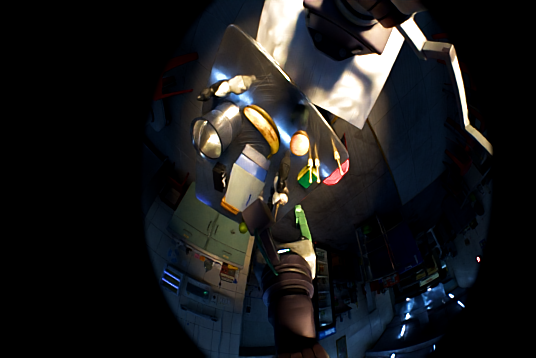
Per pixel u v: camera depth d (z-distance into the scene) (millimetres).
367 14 118
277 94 316
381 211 2242
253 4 442
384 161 1446
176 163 1148
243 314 2791
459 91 129
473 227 1391
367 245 2465
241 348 1966
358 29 156
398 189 1845
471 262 1671
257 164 467
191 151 1097
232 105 312
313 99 428
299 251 141
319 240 2856
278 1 206
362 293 4030
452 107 890
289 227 2347
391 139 1244
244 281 1636
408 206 2272
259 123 330
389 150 1341
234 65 242
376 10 65
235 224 1669
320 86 399
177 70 511
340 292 3227
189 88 674
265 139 403
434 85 793
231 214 690
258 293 3611
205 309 926
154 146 853
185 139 979
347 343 2253
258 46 230
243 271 1714
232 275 1397
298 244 151
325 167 503
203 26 401
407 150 1344
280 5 216
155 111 464
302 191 586
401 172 1592
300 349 59
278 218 729
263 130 344
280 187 399
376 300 4515
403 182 1741
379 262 2085
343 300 3022
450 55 91
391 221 2620
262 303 3501
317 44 280
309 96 420
